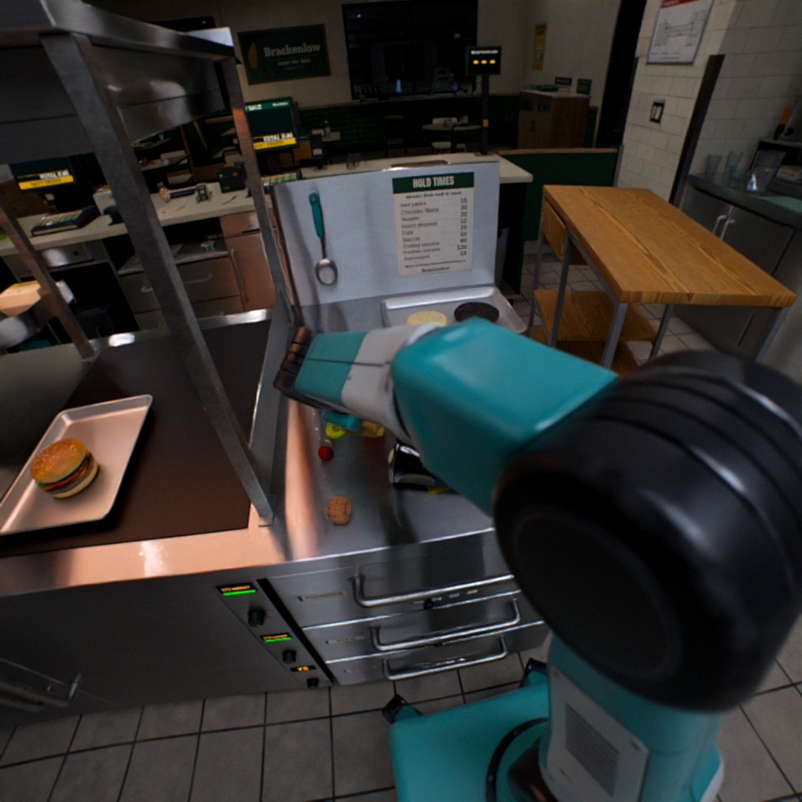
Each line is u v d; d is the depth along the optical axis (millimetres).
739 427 114
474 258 1173
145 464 761
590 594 123
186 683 969
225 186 2332
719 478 105
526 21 6664
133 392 933
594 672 165
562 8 5556
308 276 1132
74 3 275
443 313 1110
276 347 921
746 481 102
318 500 689
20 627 676
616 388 152
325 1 6144
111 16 320
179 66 524
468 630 819
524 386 176
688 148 2223
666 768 157
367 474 726
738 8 1815
